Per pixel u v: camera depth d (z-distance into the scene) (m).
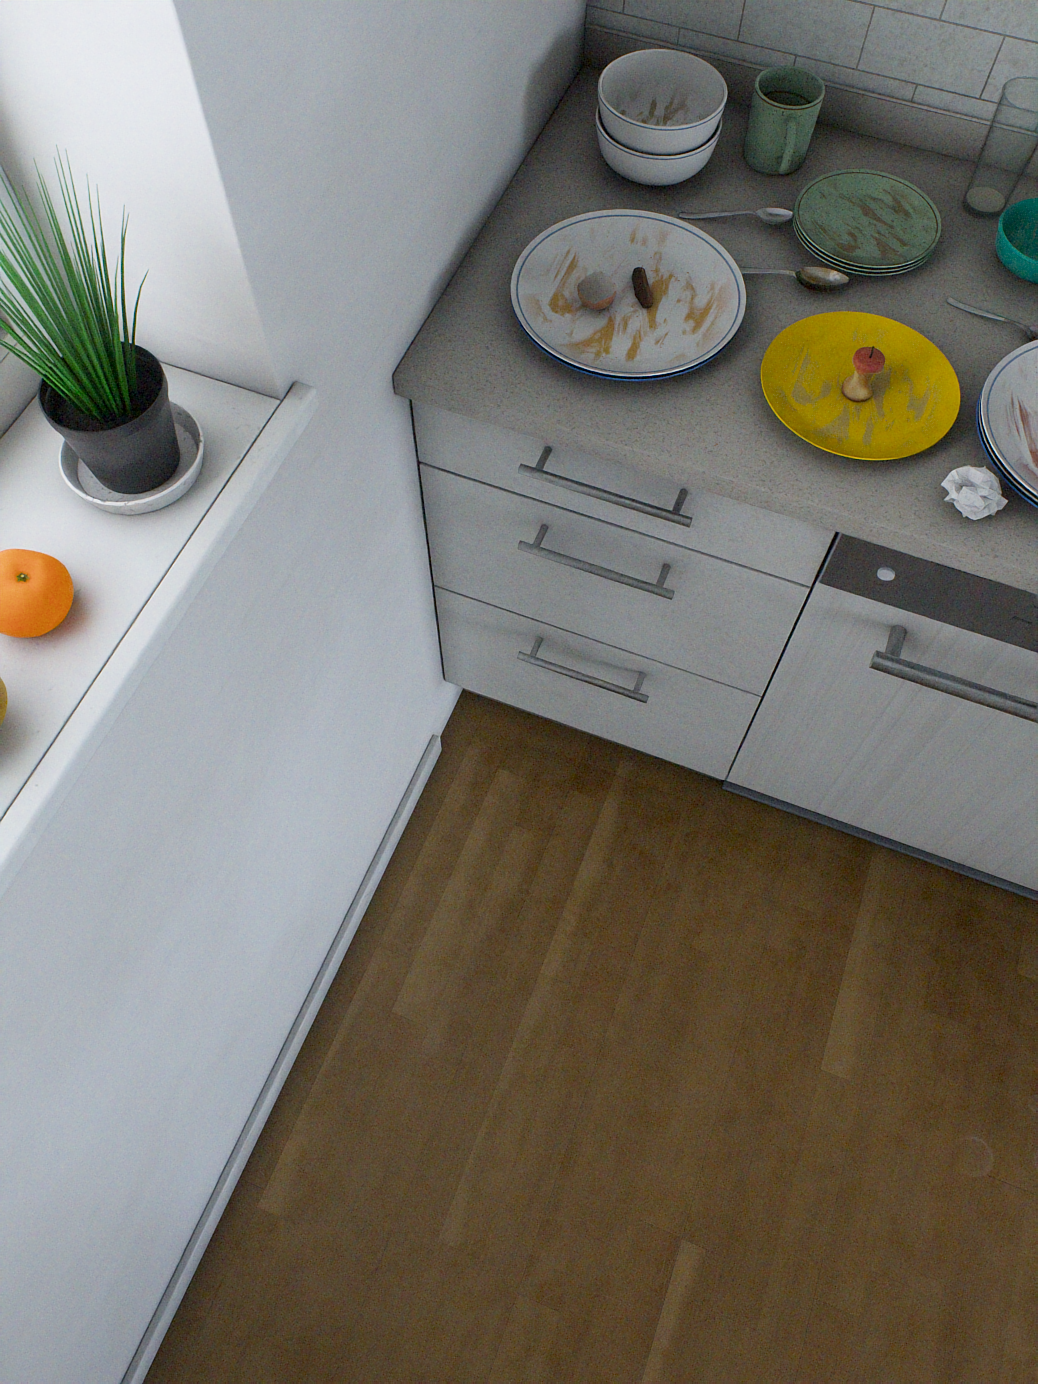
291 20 0.744
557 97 1.352
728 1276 1.522
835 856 1.826
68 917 0.864
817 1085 1.648
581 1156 1.594
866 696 1.366
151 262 0.829
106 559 0.834
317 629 1.175
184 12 0.637
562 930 1.757
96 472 0.834
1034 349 1.122
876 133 1.332
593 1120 1.619
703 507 1.172
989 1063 1.668
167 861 1.007
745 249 1.236
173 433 0.843
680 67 1.263
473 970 1.723
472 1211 1.557
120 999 1.010
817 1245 1.543
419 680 1.657
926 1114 1.630
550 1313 1.497
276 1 0.720
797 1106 1.633
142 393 0.815
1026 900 1.795
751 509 1.145
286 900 1.391
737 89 1.350
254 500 0.883
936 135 1.307
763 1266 1.529
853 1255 1.538
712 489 1.096
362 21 0.835
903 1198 1.574
